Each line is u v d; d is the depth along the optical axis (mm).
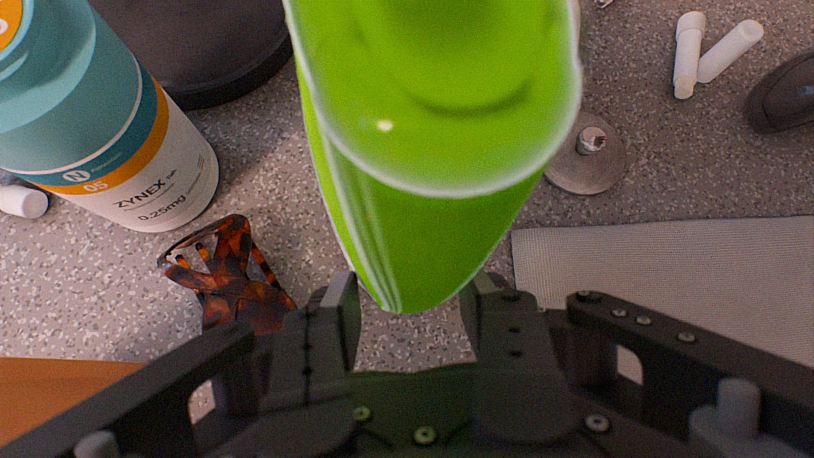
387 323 279
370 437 62
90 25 172
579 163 307
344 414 54
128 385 81
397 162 56
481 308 116
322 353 76
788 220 308
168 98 236
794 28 360
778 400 62
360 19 62
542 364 66
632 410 91
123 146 200
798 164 325
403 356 274
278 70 322
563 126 58
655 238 298
